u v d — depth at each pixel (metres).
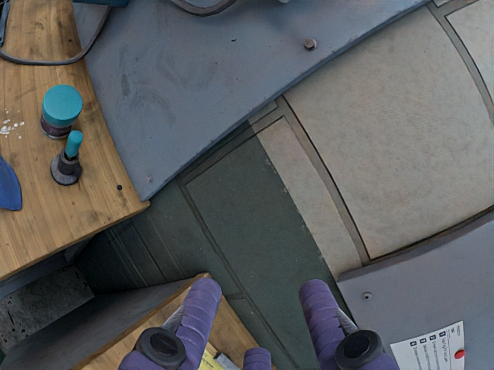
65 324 0.521
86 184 0.347
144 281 0.552
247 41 0.234
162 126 0.331
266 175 0.293
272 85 0.236
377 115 0.210
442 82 0.165
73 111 0.307
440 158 0.187
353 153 0.234
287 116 0.259
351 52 0.204
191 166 0.351
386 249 0.240
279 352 0.380
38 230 0.258
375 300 0.238
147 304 0.384
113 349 0.230
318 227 0.277
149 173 0.376
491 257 0.152
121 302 0.504
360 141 0.227
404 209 0.219
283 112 0.260
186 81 0.289
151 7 0.284
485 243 0.155
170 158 0.340
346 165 0.241
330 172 0.252
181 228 0.404
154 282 0.523
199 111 0.291
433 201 0.200
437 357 0.200
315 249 0.287
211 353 0.324
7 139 0.249
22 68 0.289
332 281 0.286
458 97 0.159
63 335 0.392
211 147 0.323
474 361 0.164
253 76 0.243
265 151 0.285
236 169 0.312
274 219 0.305
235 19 0.232
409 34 0.167
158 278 0.505
